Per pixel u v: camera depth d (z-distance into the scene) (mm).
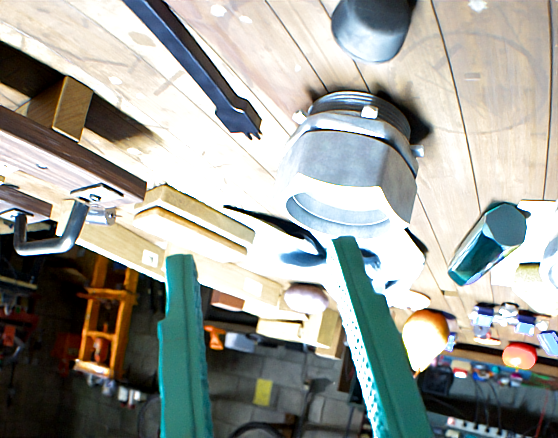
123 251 506
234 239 405
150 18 140
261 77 183
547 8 104
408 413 128
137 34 159
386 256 379
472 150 205
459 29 128
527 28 116
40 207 328
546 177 209
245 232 410
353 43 122
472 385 2418
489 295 460
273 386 3121
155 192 345
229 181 314
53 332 4318
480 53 137
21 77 196
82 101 206
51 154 204
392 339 139
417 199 279
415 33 136
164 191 338
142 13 137
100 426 4207
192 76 179
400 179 193
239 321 2674
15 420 4202
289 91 190
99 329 4195
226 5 137
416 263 373
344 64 163
